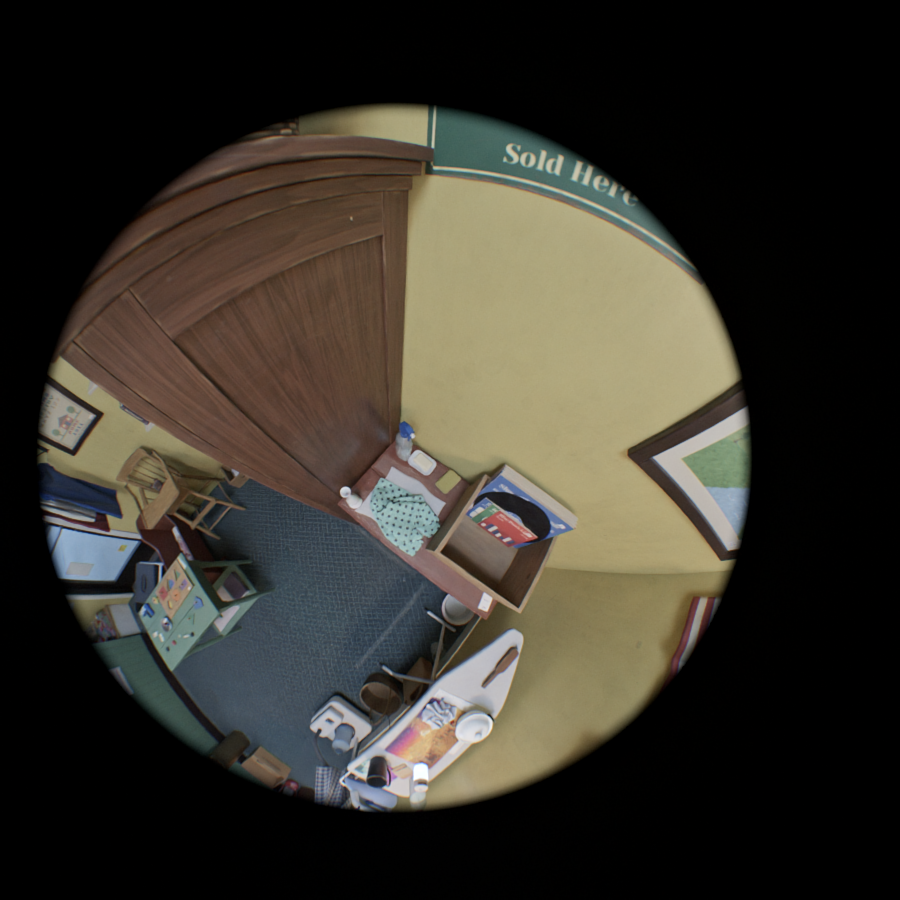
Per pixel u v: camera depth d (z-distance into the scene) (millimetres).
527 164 115
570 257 186
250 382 269
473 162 145
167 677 920
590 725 254
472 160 143
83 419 584
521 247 218
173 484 1039
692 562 292
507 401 478
